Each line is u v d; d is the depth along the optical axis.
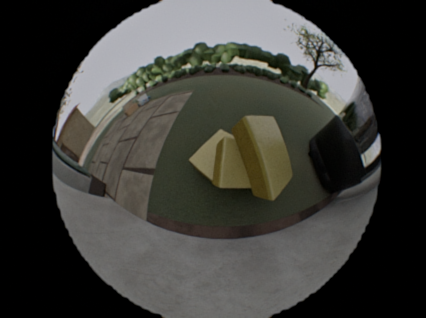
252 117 0.145
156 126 0.483
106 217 0.086
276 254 0.084
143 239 0.110
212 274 0.061
